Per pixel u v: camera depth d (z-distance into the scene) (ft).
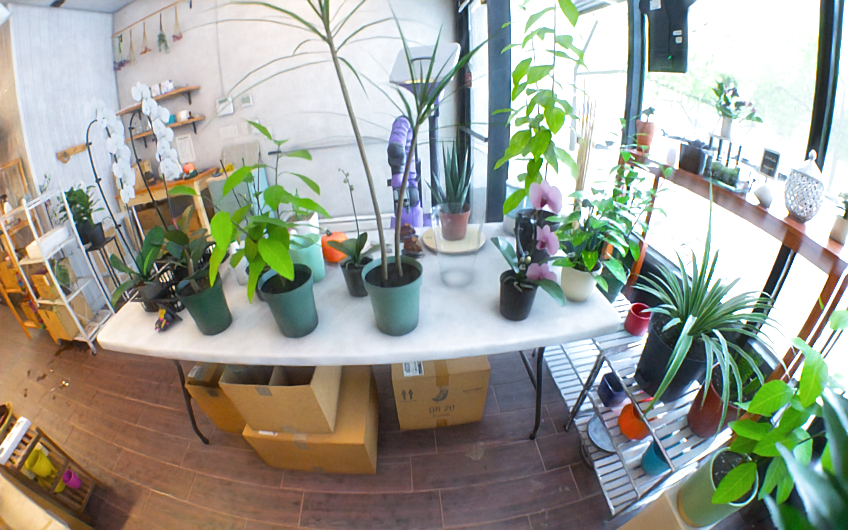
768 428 0.971
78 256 5.726
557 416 4.049
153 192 7.358
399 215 2.289
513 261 2.610
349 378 3.877
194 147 8.183
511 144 2.764
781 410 1.501
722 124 2.644
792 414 0.779
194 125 7.820
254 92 7.674
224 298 2.641
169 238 2.114
